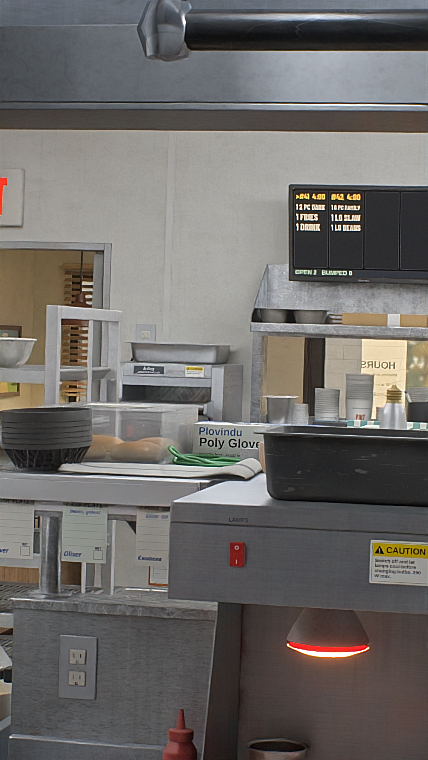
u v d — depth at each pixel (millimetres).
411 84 918
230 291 6127
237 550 2553
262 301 6020
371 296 6029
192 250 6151
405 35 797
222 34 813
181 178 6155
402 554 2514
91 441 3149
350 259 5931
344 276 5948
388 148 6015
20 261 11898
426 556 2507
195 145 6143
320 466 2620
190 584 2574
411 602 2513
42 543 3332
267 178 6096
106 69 949
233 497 2670
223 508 2563
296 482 2629
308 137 6067
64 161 6235
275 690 3152
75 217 6230
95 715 3278
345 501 2623
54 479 2976
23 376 3674
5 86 960
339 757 3131
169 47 816
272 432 2619
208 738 2906
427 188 5831
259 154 6101
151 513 2958
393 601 2518
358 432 2840
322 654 2666
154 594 5841
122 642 3266
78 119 994
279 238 6091
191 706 3243
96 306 6261
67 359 12172
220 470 2995
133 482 2950
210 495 2692
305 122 976
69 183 6232
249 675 3160
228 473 2986
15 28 958
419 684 3102
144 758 3233
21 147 6265
